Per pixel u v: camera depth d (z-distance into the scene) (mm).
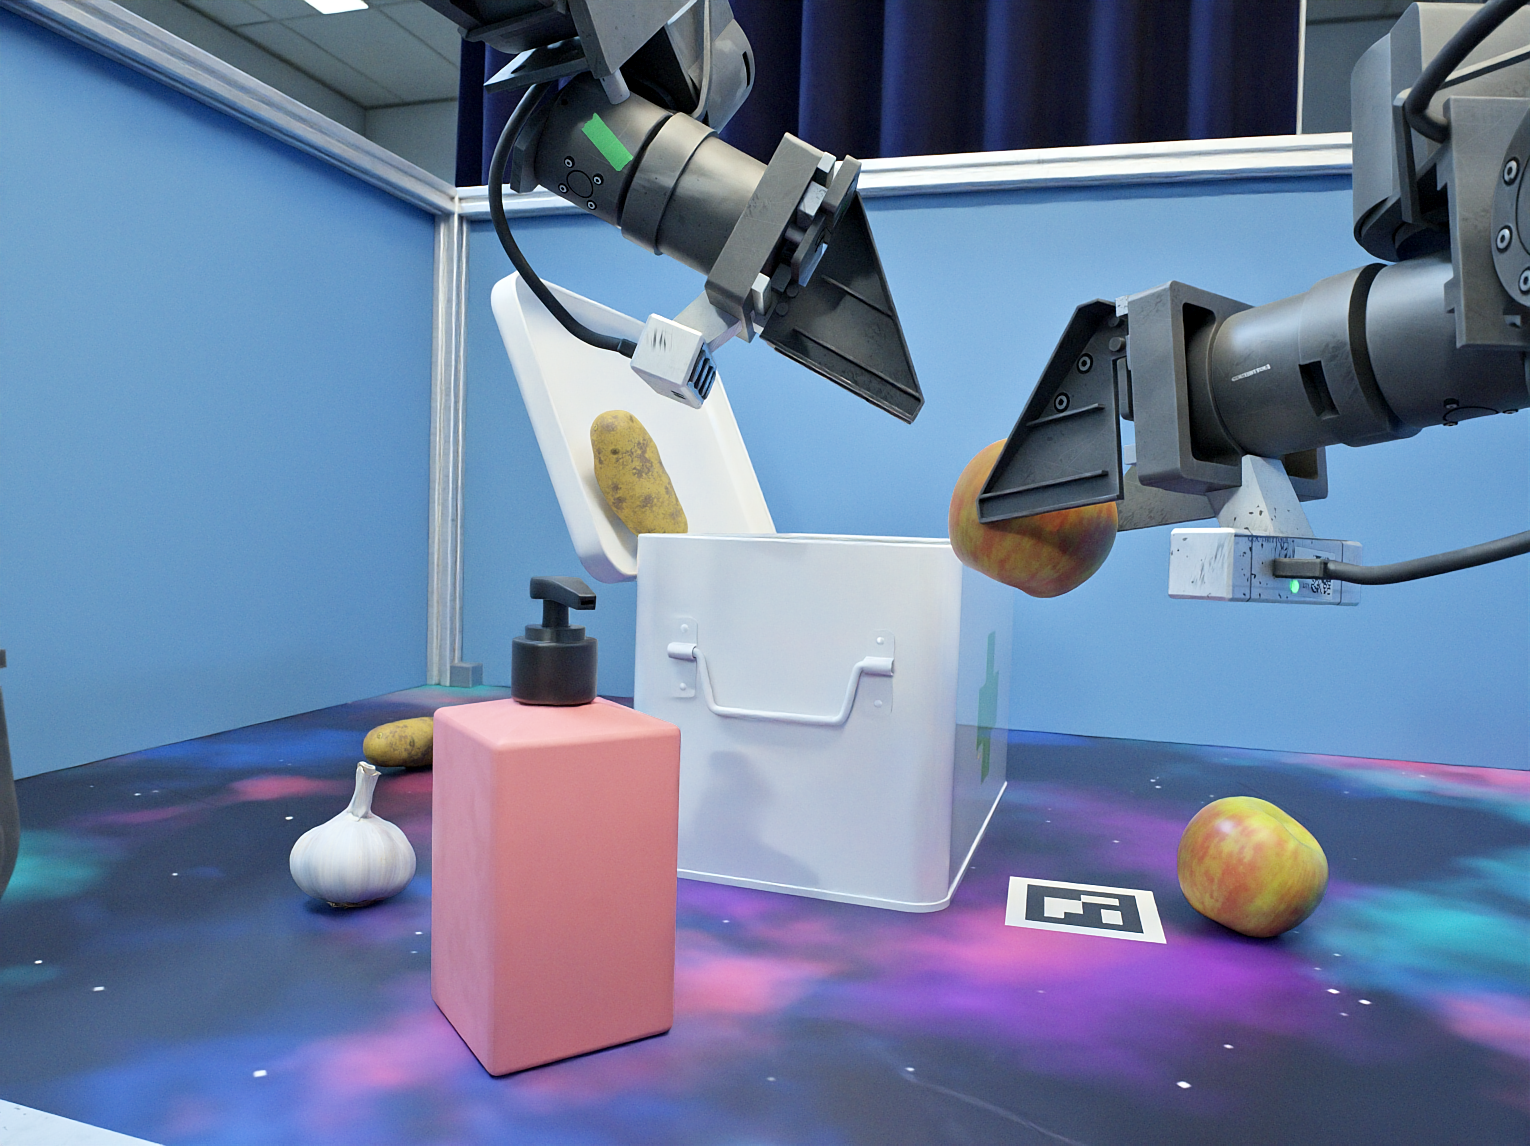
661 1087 385
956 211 1092
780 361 1153
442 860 428
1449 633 980
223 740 926
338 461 1095
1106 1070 406
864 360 479
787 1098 380
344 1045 406
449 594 1250
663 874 417
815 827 587
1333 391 349
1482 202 295
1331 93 5061
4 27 728
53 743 796
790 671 588
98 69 802
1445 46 275
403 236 1180
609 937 406
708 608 602
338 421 1092
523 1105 369
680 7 460
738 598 596
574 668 414
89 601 821
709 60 484
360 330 1118
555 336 709
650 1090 382
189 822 684
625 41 431
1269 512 381
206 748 894
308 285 1039
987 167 1059
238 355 957
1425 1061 417
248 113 922
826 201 437
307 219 1032
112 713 846
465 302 1252
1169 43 1312
